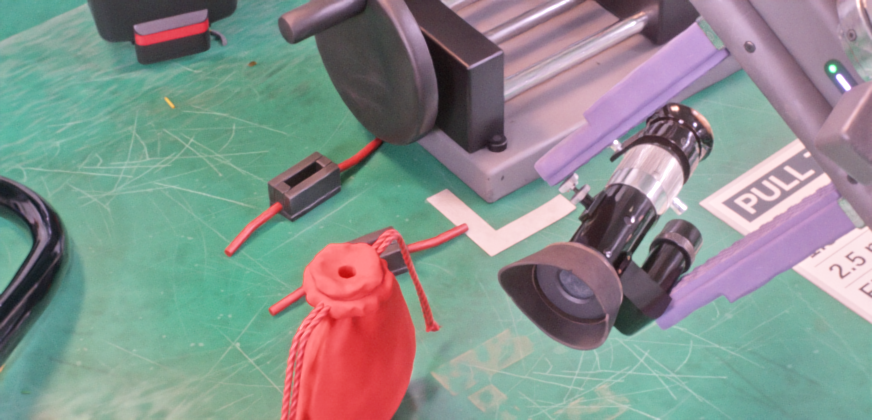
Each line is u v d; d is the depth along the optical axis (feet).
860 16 2.533
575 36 3.791
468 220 3.573
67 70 3.872
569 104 3.664
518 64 3.741
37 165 3.696
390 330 3.107
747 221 3.552
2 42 3.932
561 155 2.976
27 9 3.998
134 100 3.810
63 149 3.723
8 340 3.247
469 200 3.610
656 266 2.995
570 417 3.269
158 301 3.461
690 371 3.329
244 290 3.474
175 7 3.797
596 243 2.935
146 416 3.290
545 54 3.758
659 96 2.829
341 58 3.634
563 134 3.616
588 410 3.278
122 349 3.389
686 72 2.782
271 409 3.294
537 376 3.329
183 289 3.479
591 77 3.712
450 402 3.296
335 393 3.049
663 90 2.817
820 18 2.582
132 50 3.908
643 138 3.103
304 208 3.587
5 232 3.582
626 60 3.742
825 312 3.411
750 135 3.708
